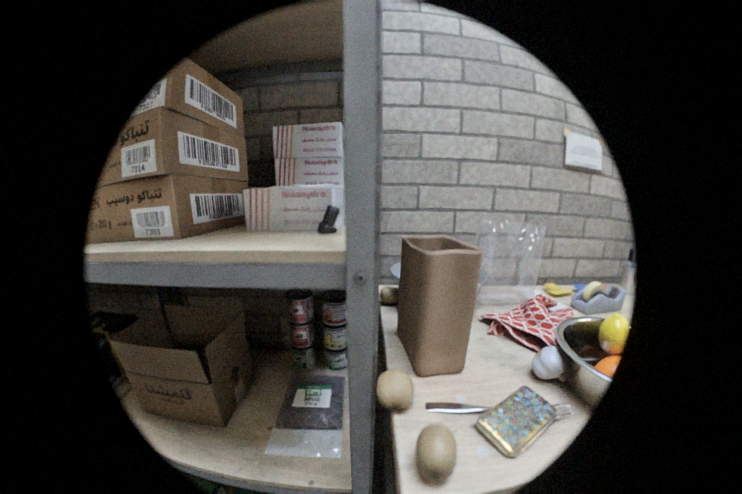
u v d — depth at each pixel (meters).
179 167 0.325
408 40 0.536
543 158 0.608
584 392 0.263
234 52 0.462
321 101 0.589
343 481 0.393
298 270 0.260
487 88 0.563
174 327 0.618
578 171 0.611
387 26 0.526
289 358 0.746
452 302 0.317
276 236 0.341
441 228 0.676
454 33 0.523
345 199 0.233
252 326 0.788
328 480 0.394
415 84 0.570
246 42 0.429
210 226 0.405
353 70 0.199
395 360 0.380
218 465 0.401
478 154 0.615
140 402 0.483
